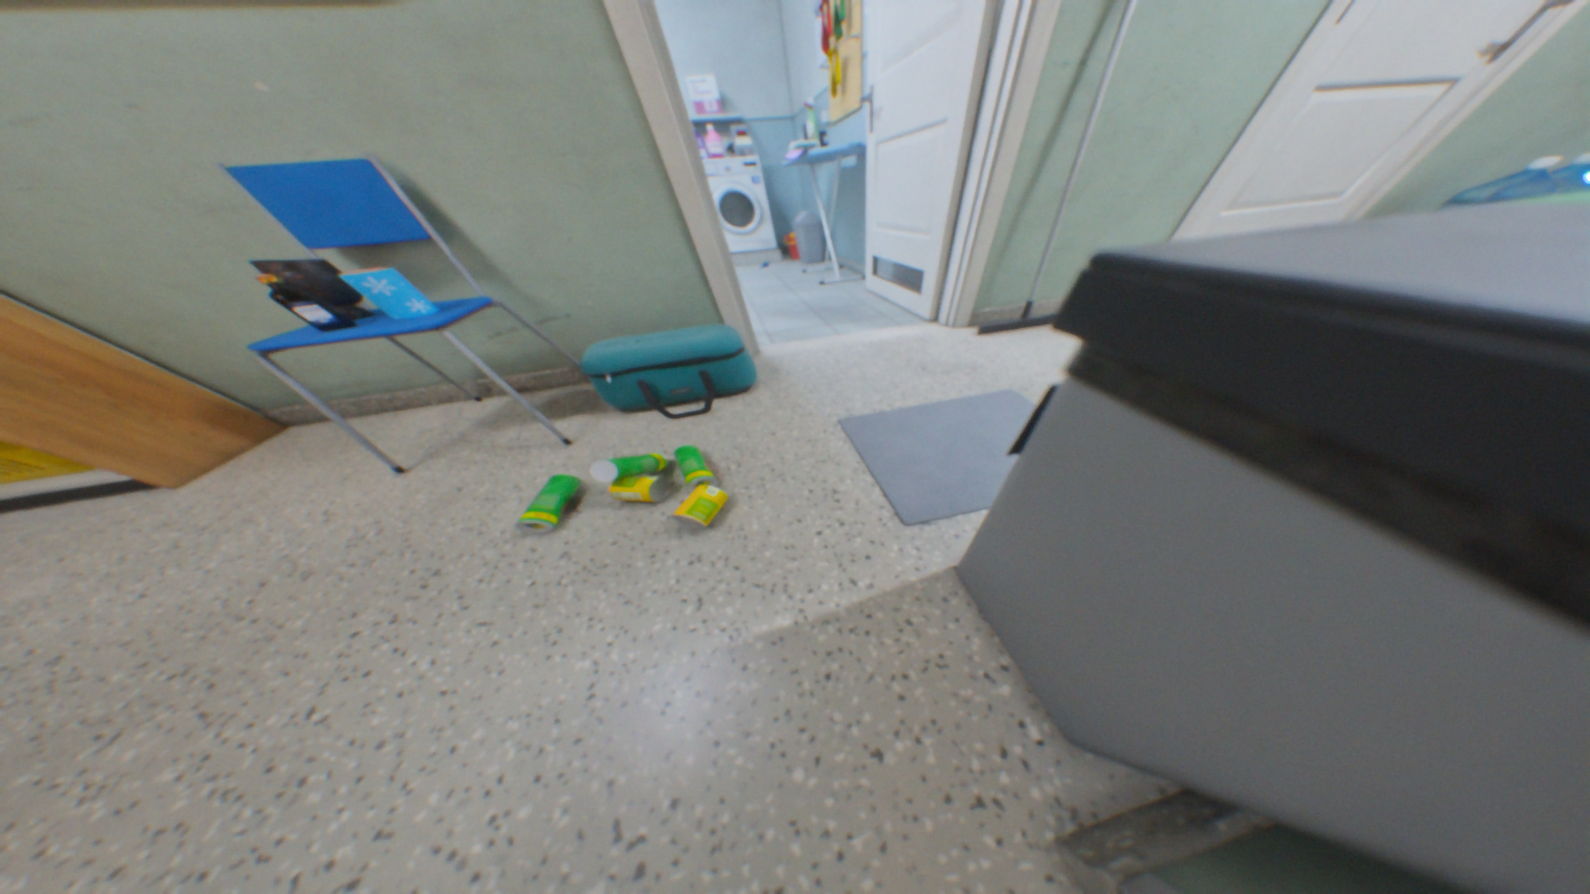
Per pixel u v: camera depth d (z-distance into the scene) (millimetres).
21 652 608
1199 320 153
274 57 676
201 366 1057
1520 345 91
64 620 656
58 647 611
